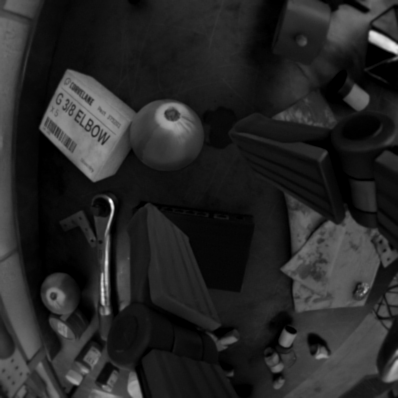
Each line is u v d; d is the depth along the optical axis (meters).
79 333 0.351
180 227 0.252
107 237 0.289
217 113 0.234
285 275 0.278
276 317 0.302
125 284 0.335
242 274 0.256
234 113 0.231
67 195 0.305
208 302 0.056
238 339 0.330
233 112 0.230
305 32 0.120
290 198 0.232
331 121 0.208
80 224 0.310
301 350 0.318
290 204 0.234
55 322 0.348
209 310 0.054
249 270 0.285
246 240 0.242
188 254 0.075
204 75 0.224
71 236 0.327
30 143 0.268
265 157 0.064
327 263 0.245
